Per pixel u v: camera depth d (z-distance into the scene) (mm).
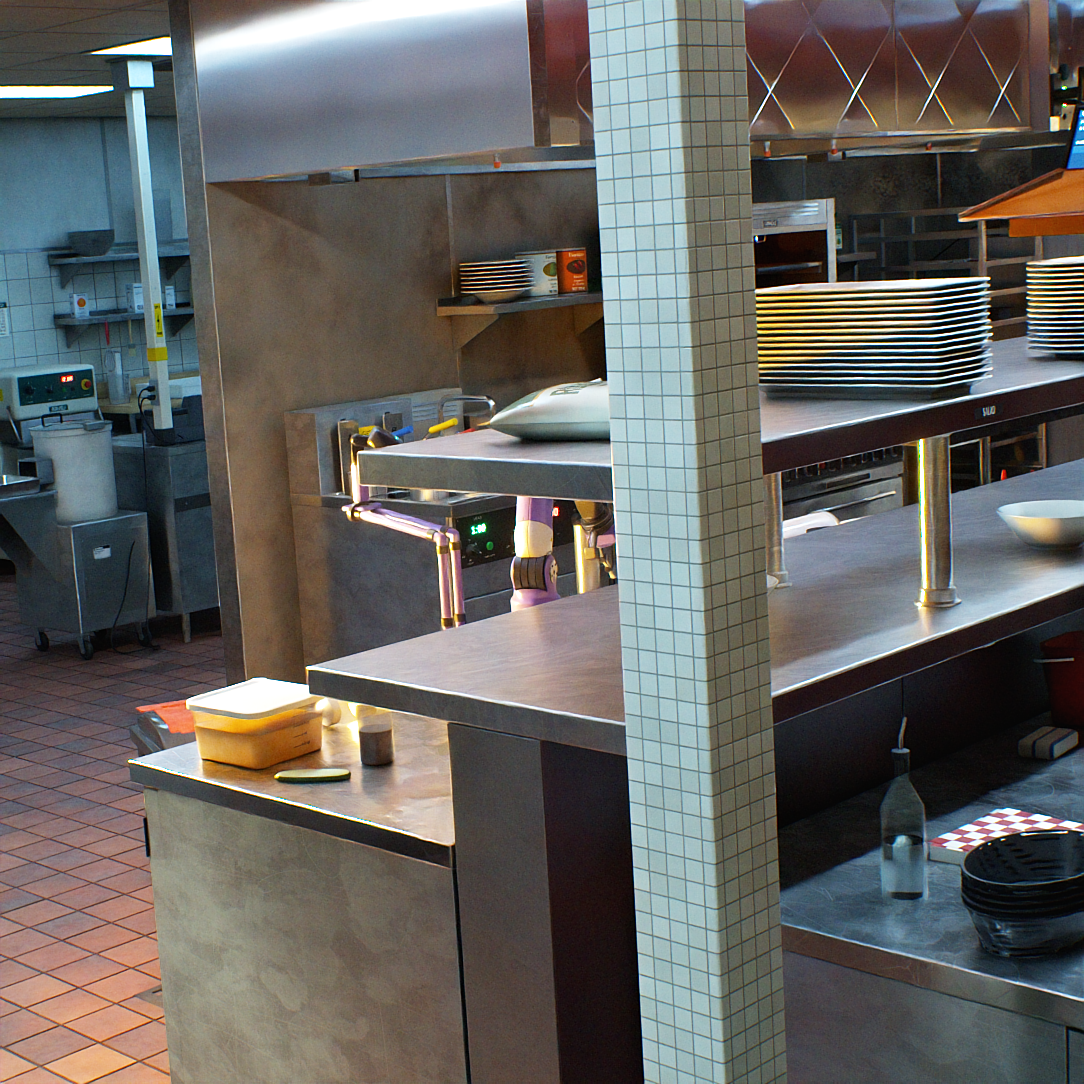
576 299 7259
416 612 6275
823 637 2843
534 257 7260
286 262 6663
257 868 3079
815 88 6328
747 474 2098
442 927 2770
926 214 8516
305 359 6752
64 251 11548
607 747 2467
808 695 2589
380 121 5742
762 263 8154
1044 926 2335
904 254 9323
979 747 3267
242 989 3164
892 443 2743
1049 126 7243
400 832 2797
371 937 2893
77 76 8964
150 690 7846
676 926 2160
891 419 2737
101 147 11679
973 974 2328
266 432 6652
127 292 11736
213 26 6243
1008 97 7175
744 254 2068
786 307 3022
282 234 6642
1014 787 3034
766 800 2163
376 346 6980
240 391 6562
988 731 3361
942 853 2716
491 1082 2736
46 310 11489
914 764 3201
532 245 7511
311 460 6539
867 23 6508
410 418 6795
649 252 2036
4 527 8556
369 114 5772
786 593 3186
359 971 2928
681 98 1978
